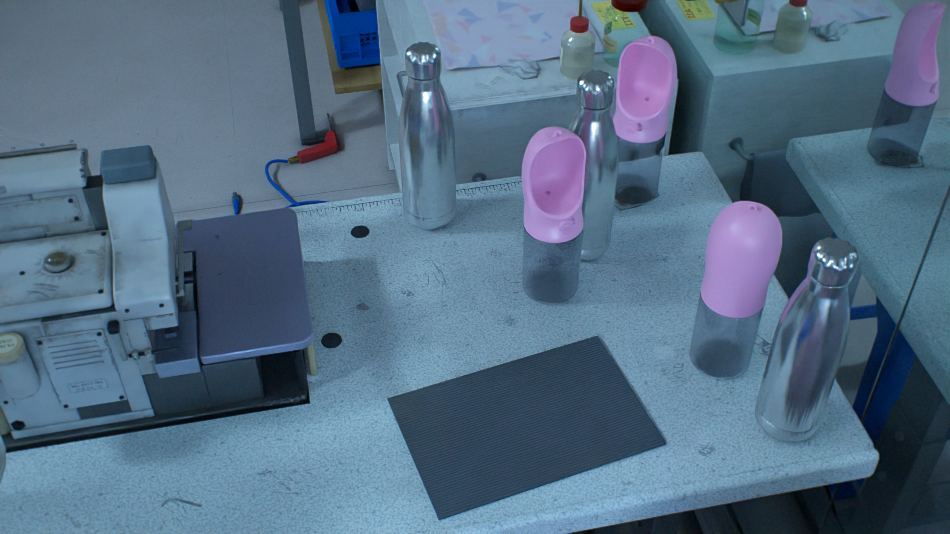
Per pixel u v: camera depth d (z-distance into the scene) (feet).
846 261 3.346
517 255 4.609
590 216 4.372
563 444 3.883
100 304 3.602
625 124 4.585
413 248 4.643
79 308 3.594
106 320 3.641
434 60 4.177
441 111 4.324
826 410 4.005
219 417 4.042
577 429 3.931
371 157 9.131
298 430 3.950
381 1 7.943
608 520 3.767
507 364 4.155
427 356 4.203
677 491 3.760
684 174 4.993
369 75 9.071
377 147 9.229
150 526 3.663
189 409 4.023
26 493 3.760
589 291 4.453
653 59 4.570
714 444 3.897
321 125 9.455
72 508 3.715
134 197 3.708
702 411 4.005
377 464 3.841
